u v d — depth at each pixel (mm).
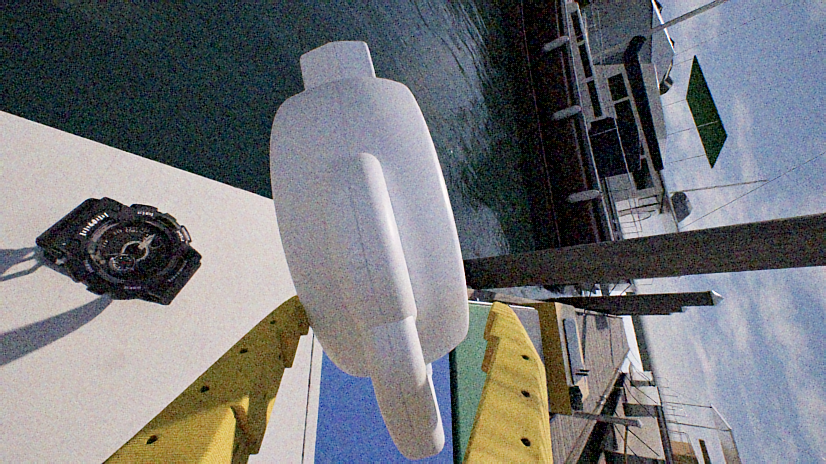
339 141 82
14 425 165
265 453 264
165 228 175
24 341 173
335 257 63
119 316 207
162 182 241
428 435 73
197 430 52
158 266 171
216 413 55
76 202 201
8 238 176
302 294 82
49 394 177
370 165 71
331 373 470
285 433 281
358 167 70
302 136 85
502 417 57
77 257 143
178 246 176
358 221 63
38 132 193
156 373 216
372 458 502
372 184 66
